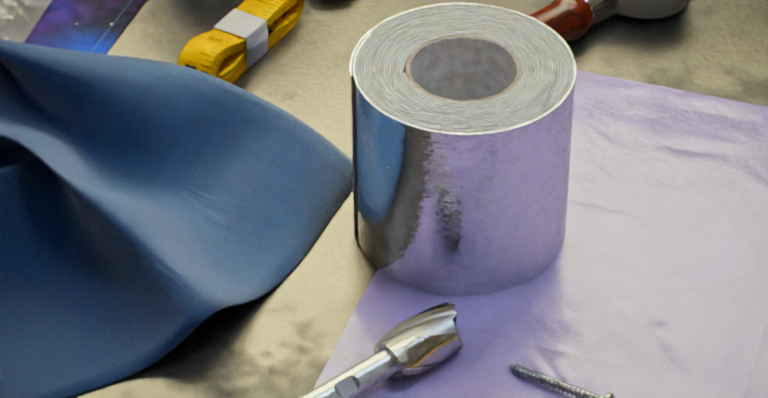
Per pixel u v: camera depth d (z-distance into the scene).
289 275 1.083
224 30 1.208
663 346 1.040
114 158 1.133
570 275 1.082
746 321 1.055
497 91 1.080
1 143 1.110
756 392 1.018
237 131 1.138
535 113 1.019
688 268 1.085
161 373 1.029
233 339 1.047
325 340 1.047
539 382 1.023
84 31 1.245
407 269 1.069
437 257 1.056
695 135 1.169
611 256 1.093
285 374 1.029
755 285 1.075
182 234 1.086
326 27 1.249
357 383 1.005
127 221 1.050
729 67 1.218
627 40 1.239
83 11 1.260
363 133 1.045
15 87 1.157
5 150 1.115
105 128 1.133
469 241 1.048
